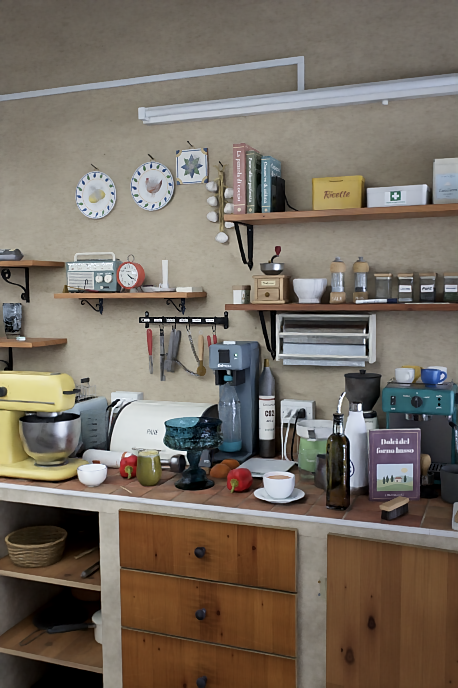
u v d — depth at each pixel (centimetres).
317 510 198.5
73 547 255.8
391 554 182.8
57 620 256.1
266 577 196.8
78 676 273.0
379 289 250.6
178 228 276.4
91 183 287.6
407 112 242.8
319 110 253.5
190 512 205.9
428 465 210.9
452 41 236.0
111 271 275.4
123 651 215.3
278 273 252.2
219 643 203.6
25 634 247.2
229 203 264.1
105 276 274.6
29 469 232.3
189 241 275.1
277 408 267.6
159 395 284.8
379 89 237.9
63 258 296.1
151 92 276.1
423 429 229.0
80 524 273.0
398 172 245.2
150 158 278.4
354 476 211.3
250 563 198.2
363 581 186.4
